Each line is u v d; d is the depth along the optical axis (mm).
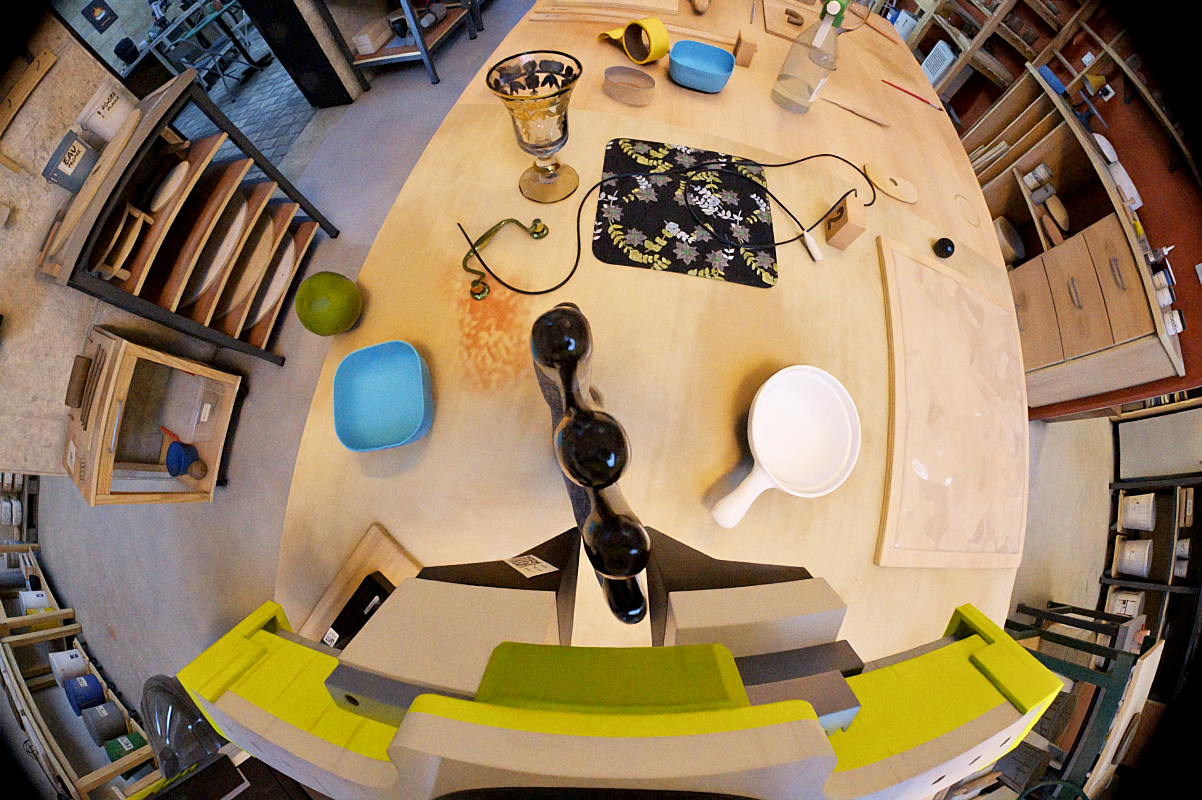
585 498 109
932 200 372
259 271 955
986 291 330
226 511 1075
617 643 286
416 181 382
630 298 343
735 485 309
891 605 277
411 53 1257
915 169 384
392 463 320
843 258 350
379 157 1361
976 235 362
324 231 1290
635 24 359
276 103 1577
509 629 59
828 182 372
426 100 1433
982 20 737
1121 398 486
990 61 735
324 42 1083
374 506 313
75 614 919
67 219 312
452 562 302
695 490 309
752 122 394
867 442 311
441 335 342
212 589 1012
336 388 290
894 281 332
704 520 304
